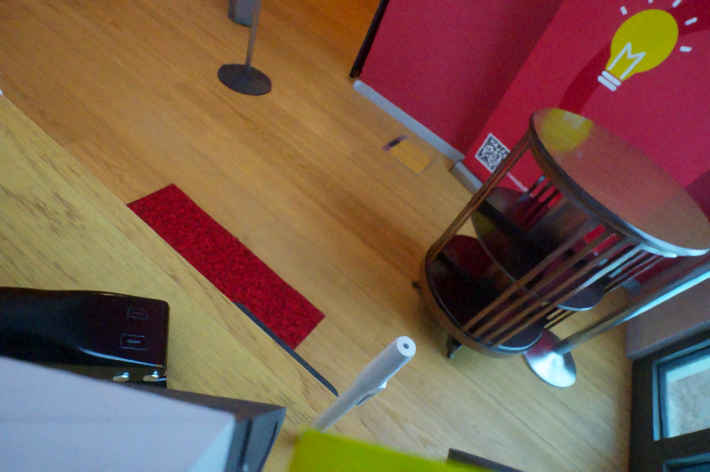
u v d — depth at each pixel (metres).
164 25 2.169
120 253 0.278
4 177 0.282
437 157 2.354
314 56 2.614
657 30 1.349
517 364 1.542
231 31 2.411
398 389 1.282
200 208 1.446
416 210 1.938
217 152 1.676
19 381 0.054
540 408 1.447
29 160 0.298
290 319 1.294
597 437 1.459
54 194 0.288
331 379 1.219
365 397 0.174
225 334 0.269
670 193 1.041
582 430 1.454
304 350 1.247
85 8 1.991
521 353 1.313
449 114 2.269
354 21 3.331
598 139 1.109
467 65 2.077
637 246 0.865
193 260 1.298
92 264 0.265
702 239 0.915
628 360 1.812
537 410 1.436
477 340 1.268
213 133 1.745
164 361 0.217
